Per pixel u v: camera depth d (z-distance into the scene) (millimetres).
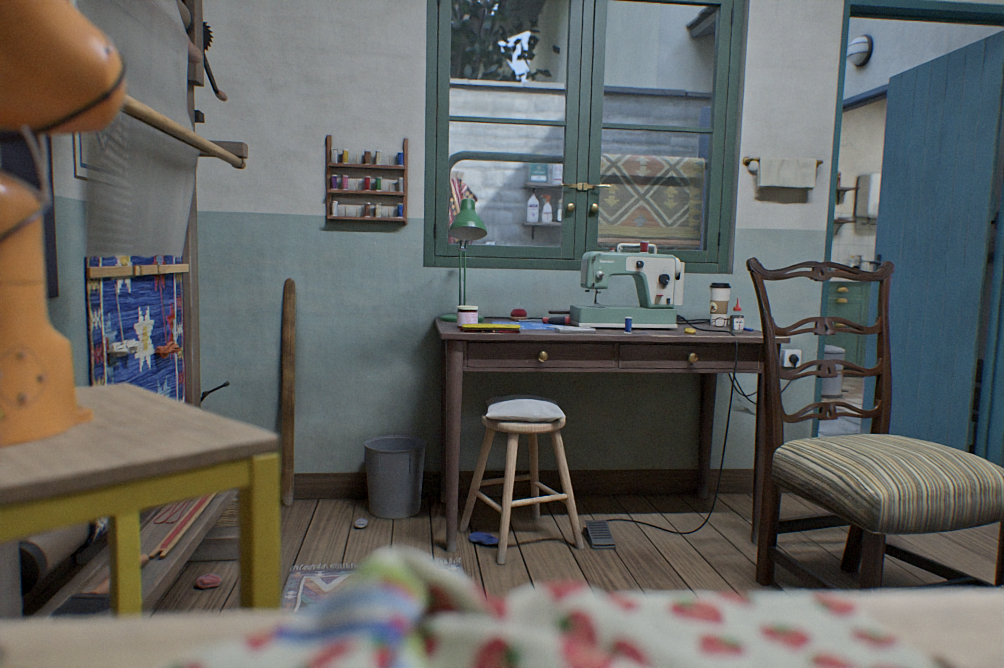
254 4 2731
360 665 297
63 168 2220
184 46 1951
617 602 414
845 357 6488
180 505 1820
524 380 3010
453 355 2383
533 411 2425
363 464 2968
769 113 3009
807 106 3025
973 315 3424
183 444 655
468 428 3005
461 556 2429
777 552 2189
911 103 3917
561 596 371
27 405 654
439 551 2466
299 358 2892
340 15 2770
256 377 2881
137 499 605
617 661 317
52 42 625
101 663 346
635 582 2268
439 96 2897
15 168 1945
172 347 1892
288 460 2865
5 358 640
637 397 3075
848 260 6990
